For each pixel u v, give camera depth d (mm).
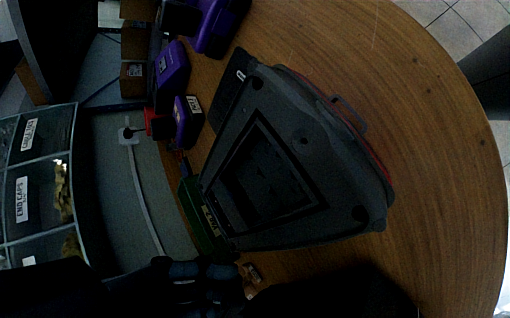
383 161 75
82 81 338
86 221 184
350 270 102
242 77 152
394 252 70
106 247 227
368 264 87
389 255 73
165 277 56
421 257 51
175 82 262
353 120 86
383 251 77
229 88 174
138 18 221
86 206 206
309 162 53
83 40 311
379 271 78
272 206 99
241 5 110
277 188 91
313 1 72
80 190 197
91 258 144
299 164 62
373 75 66
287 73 67
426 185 52
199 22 123
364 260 91
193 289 63
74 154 197
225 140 93
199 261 73
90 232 183
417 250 54
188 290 61
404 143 62
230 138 89
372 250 85
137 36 307
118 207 310
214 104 209
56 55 154
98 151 327
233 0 102
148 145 461
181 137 253
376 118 73
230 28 134
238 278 81
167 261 64
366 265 89
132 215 328
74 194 168
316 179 52
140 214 346
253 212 120
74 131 205
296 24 91
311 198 56
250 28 127
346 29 66
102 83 407
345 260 106
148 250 309
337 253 112
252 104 68
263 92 62
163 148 473
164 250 337
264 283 239
